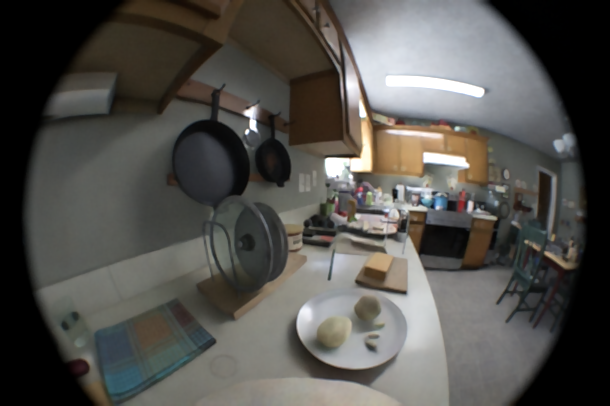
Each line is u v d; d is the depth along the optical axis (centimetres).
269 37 36.2
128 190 22.5
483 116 107.0
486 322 62.8
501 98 50.5
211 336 18.2
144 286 24.8
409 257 49.7
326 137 70.8
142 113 20.7
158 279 28.8
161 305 21.3
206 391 9.5
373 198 203.8
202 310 25.3
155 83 16.2
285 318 26.6
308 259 52.4
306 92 70.0
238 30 29.0
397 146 210.2
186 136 32.6
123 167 20.2
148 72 12.0
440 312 104.0
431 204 201.6
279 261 31.9
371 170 217.9
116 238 20.0
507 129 90.5
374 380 12.7
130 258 22.3
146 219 27.8
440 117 172.5
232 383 12.0
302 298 32.8
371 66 108.3
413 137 194.1
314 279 40.5
